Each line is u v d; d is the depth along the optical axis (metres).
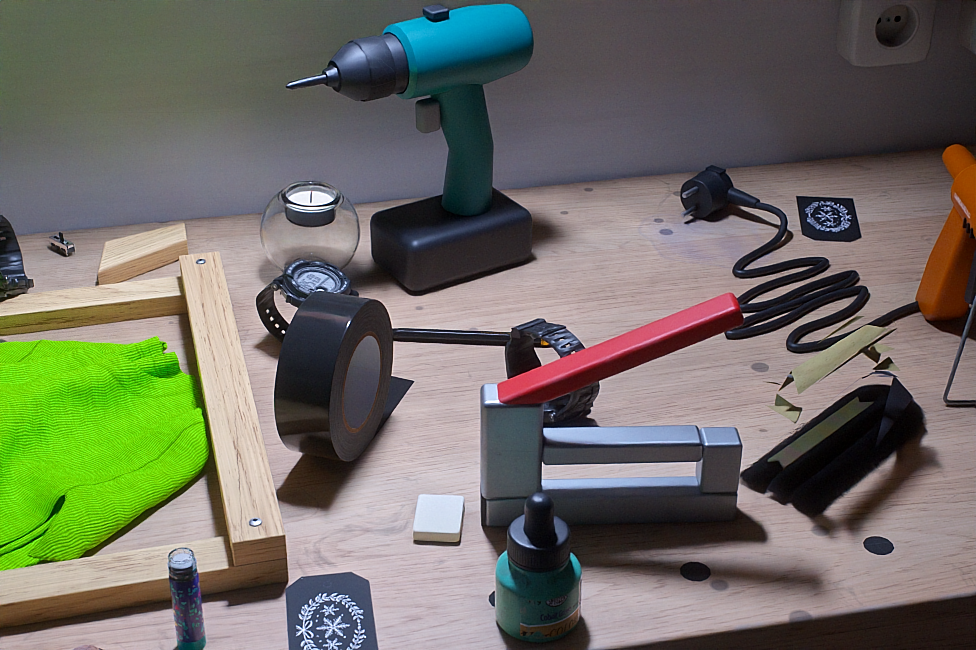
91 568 0.927
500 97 1.388
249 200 1.385
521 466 0.963
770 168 1.467
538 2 1.351
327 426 0.995
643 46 1.393
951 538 0.980
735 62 1.421
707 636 0.905
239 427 1.024
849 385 1.136
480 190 1.263
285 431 1.011
